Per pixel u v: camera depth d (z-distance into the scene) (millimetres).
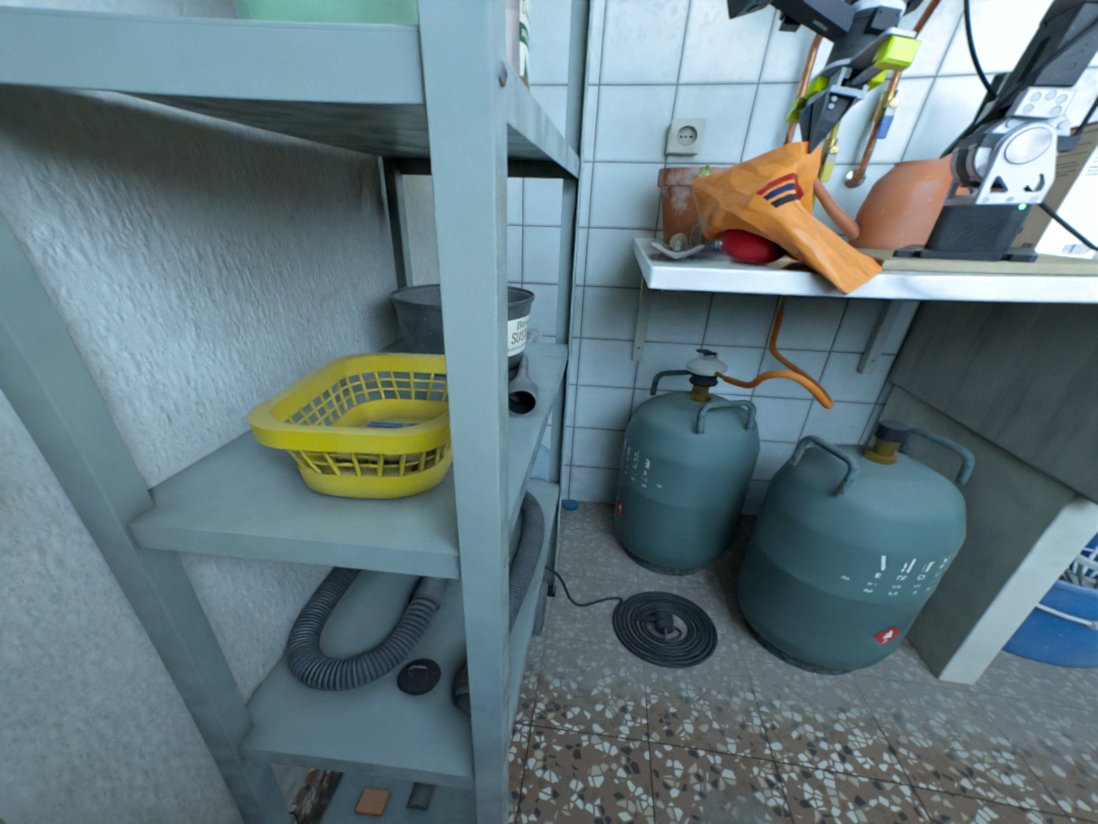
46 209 328
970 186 612
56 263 335
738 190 607
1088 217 679
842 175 1021
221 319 473
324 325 646
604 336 1255
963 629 929
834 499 806
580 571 1238
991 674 1004
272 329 546
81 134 346
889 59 505
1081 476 731
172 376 426
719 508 1084
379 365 519
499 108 211
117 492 354
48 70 220
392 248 824
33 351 297
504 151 227
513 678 592
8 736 343
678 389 1303
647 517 1137
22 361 295
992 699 955
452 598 709
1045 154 566
